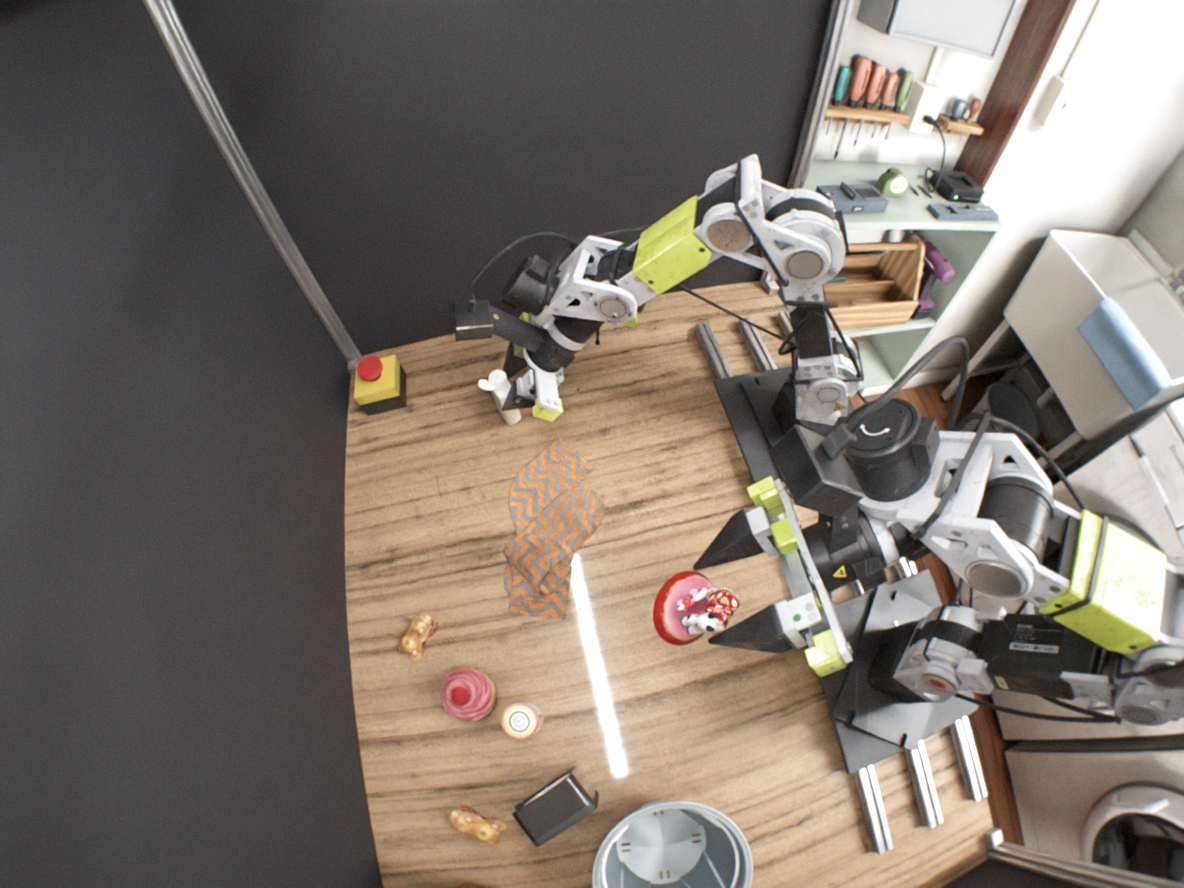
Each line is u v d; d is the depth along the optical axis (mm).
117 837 160
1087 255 1071
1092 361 948
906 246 1028
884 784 452
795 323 465
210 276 400
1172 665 152
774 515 400
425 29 386
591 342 784
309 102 416
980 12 525
